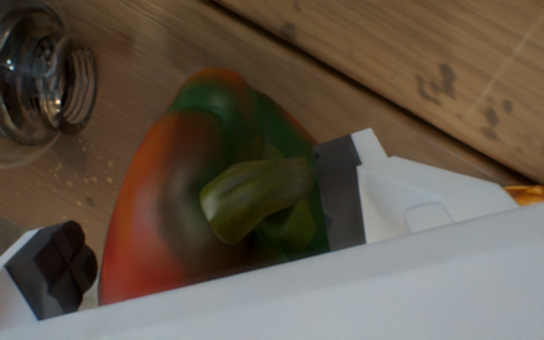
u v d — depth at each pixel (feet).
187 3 0.369
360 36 0.342
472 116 0.351
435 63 0.337
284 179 0.166
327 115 0.386
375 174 0.194
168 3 0.373
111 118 0.458
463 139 0.365
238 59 0.382
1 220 4.689
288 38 0.361
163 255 0.205
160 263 0.206
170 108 0.292
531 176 0.365
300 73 0.373
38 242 0.282
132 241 0.215
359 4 0.330
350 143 0.240
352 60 0.354
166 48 0.396
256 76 0.386
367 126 0.381
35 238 0.291
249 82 0.391
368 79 0.359
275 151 0.319
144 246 0.210
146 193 0.212
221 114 0.272
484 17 0.311
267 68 0.379
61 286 0.285
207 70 0.292
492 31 0.314
